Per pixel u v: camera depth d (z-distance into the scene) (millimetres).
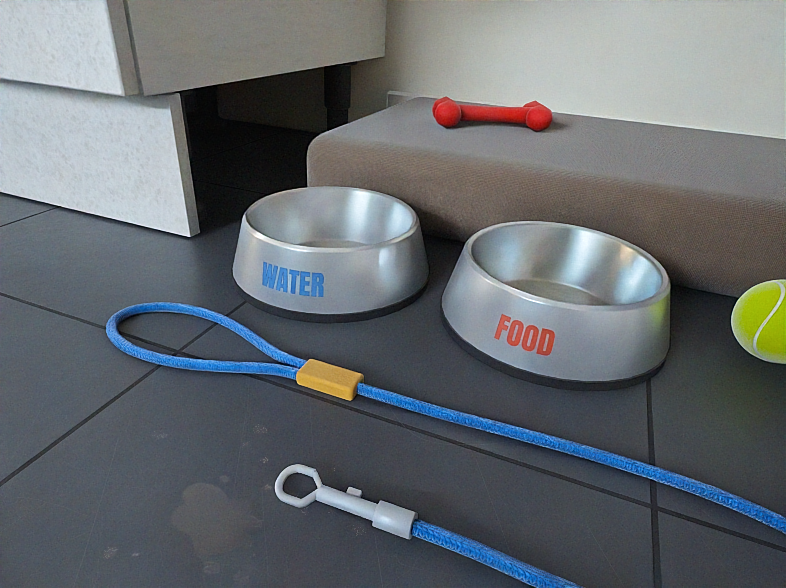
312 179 632
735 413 373
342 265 436
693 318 488
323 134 626
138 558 256
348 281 440
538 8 829
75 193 622
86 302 459
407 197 592
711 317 492
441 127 682
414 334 441
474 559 258
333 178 618
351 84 1002
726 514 297
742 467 328
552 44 844
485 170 552
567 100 872
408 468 314
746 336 418
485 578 256
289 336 429
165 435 327
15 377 368
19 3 461
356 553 264
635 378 390
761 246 478
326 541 269
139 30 461
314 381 367
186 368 382
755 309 410
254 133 1043
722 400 385
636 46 802
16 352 392
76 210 643
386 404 363
